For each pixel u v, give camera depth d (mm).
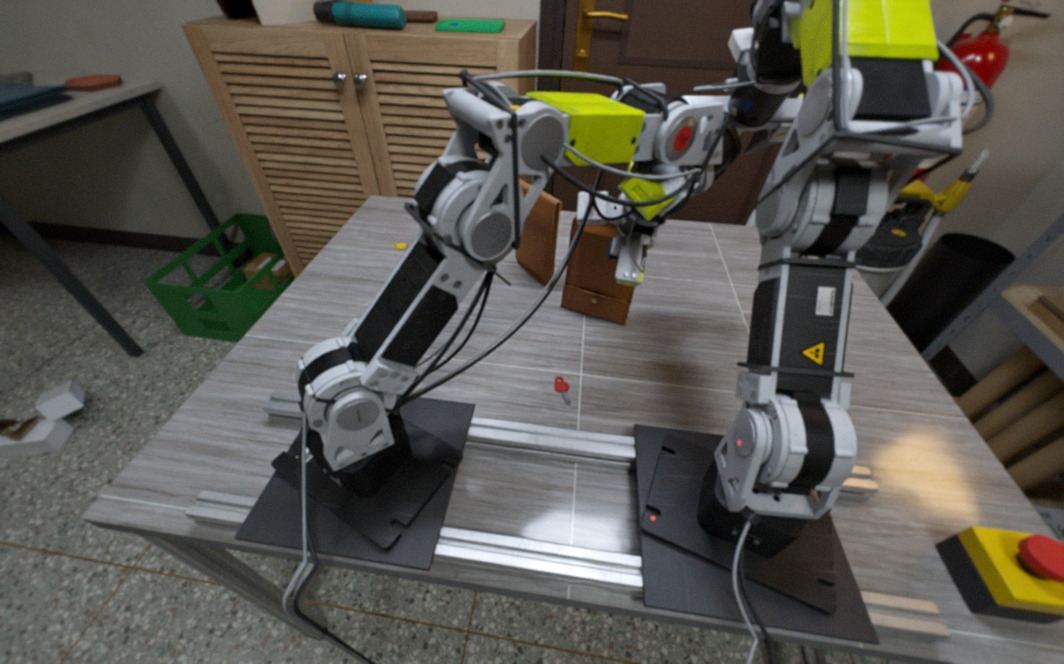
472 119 293
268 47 1087
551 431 522
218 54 1123
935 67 1091
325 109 1187
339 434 371
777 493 382
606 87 1330
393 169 1272
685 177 420
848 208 306
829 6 299
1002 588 388
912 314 1485
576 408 585
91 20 1424
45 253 1285
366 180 1309
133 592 1041
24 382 1510
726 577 400
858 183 305
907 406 597
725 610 381
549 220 675
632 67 1283
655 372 636
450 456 478
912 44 283
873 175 311
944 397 610
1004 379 1144
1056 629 406
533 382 618
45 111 1247
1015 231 1388
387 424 398
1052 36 1095
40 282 1931
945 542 447
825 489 337
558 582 423
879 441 555
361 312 725
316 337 679
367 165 1273
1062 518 1037
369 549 413
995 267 1292
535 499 490
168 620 1000
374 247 874
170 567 1083
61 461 1291
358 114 1171
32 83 1461
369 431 390
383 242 888
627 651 971
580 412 581
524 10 1226
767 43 395
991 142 1276
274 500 447
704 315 734
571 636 990
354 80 1082
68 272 1349
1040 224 1316
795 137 325
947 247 1463
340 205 1397
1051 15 1069
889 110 275
